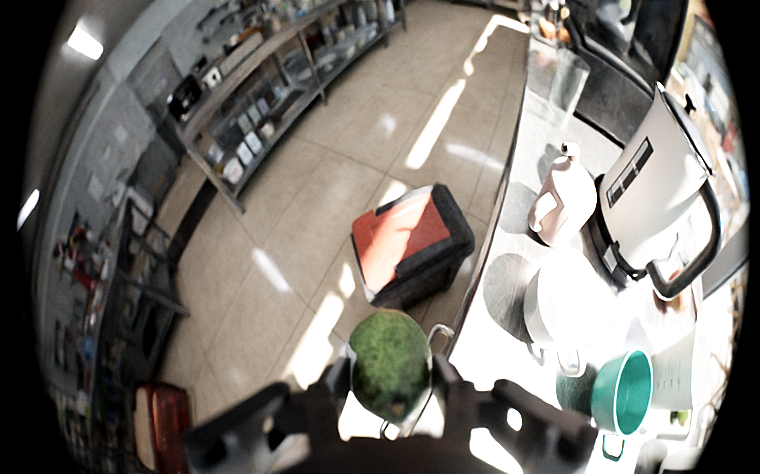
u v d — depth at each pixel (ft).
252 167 5.362
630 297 0.554
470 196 4.246
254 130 5.553
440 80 6.349
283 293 4.150
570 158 0.574
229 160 5.580
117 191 5.063
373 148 5.431
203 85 4.643
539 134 1.112
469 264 3.654
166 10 5.045
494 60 6.572
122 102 4.732
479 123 5.135
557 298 0.681
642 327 0.457
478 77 6.137
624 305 0.557
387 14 8.154
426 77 6.568
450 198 2.612
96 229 4.444
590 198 0.559
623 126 0.797
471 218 4.030
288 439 0.227
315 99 7.419
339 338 3.550
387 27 8.110
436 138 5.156
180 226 6.449
